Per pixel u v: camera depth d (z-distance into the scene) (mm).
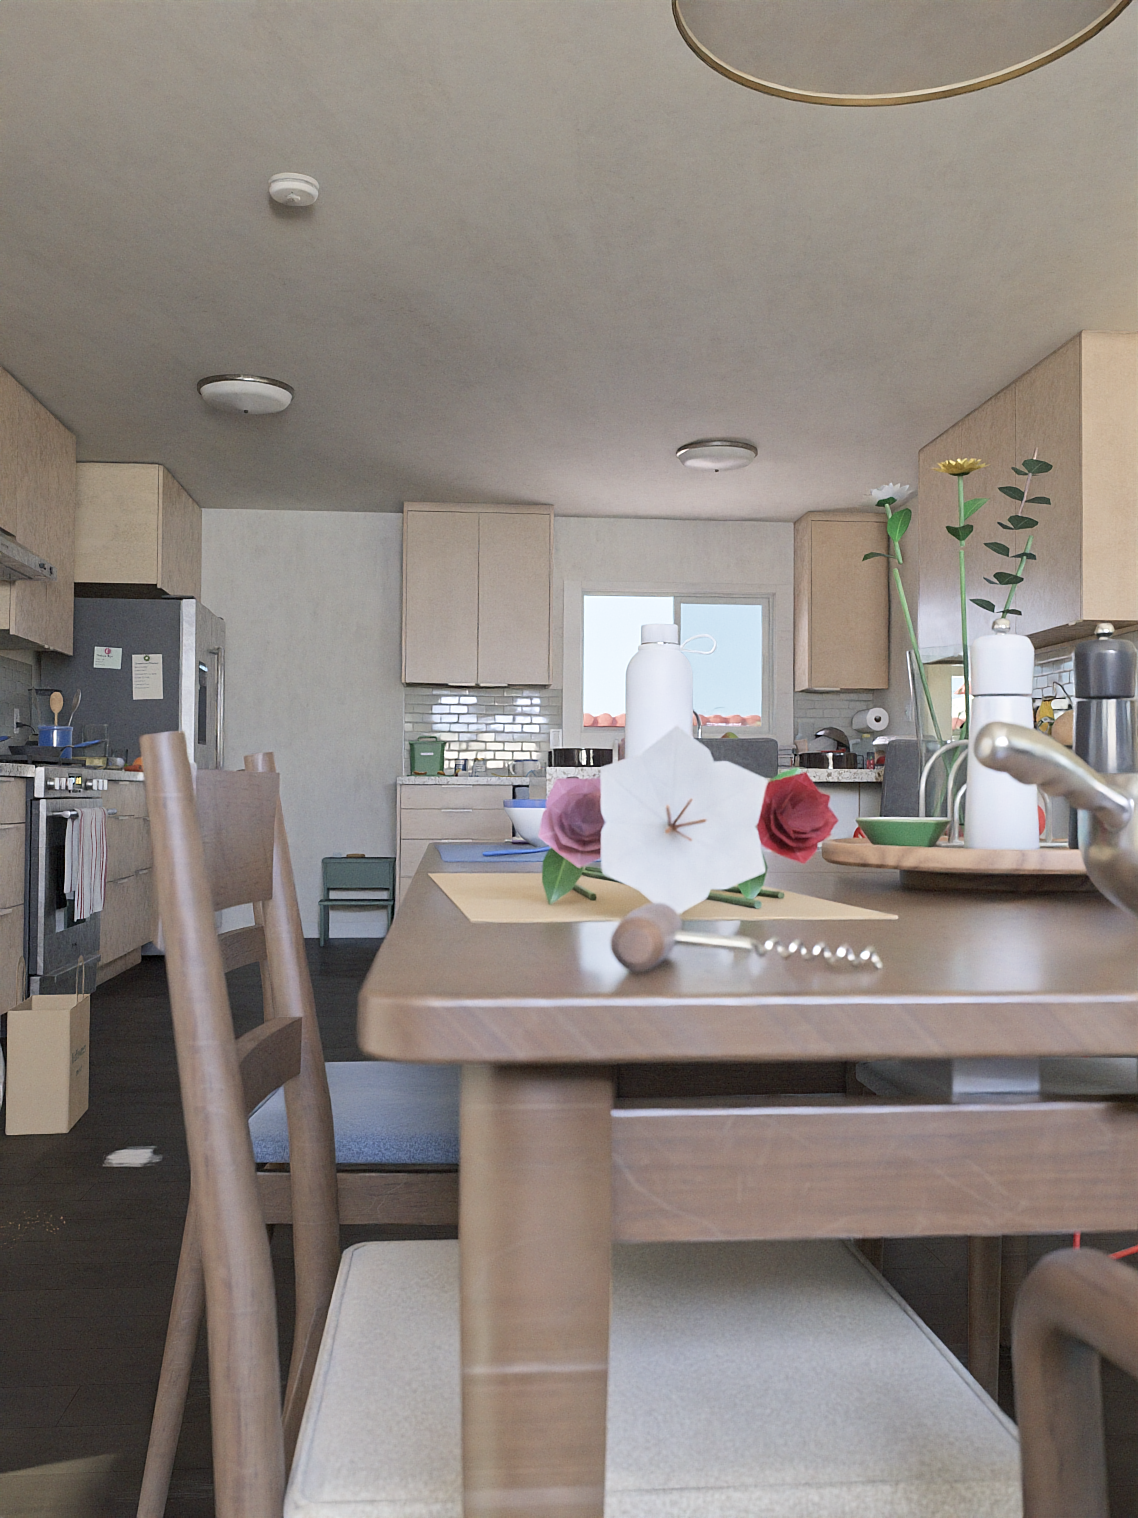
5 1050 4383
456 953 643
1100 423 4743
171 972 730
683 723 1695
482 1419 546
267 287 4403
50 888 4694
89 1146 3206
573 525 8032
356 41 2958
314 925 7827
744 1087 2111
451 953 643
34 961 4621
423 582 7617
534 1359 548
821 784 4827
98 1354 2024
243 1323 721
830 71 1543
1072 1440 529
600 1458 550
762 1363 863
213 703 7280
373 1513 713
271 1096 1678
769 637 8169
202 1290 1469
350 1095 1645
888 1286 1036
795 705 8111
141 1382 1929
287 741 7854
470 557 7643
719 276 4286
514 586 7661
